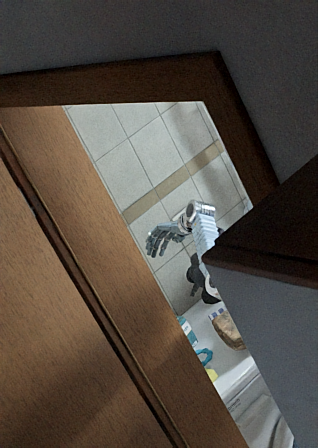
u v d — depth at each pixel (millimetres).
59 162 2072
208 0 1144
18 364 2048
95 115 2976
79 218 2122
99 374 2181
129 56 1372
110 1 1314
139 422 2268
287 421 834
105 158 3019
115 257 2195
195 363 2383
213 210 2628
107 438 2217
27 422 2079
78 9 1396
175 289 3257
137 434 2269
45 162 2050
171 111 3160
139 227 3134
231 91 1216
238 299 751
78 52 1483
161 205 3180
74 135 2088
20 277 2024
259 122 1231
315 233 700
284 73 1126
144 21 1282
